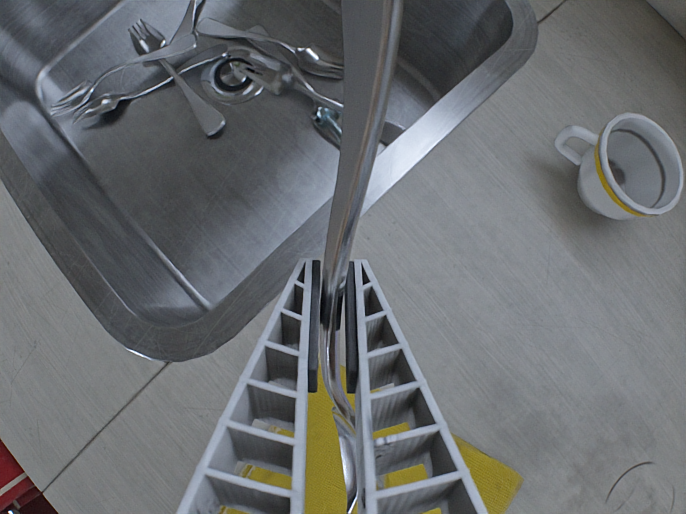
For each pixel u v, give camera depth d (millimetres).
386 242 269
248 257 420
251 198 428
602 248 275
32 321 253
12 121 307
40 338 251
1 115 291
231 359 256
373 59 82
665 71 300
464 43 369
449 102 282
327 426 244
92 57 444
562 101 289
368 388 85
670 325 270
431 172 276
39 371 248
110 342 254
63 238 259
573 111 288
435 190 275
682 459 257
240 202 427
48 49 425
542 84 290
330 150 438
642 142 250
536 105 287
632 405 261
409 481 243
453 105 282
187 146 433
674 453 257
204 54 432
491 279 269
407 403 89
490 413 257
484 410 257
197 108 429
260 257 421
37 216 261
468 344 263
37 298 255
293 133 439
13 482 251
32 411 244
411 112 448
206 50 435
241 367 255
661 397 263
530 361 263
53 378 248
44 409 245
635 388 263
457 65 397
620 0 308
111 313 255
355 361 92
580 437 257
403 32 419
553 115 287
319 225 267
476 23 340
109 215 377
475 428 256
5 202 262
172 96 440
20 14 364
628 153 264
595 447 256
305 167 435
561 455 255
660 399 262
